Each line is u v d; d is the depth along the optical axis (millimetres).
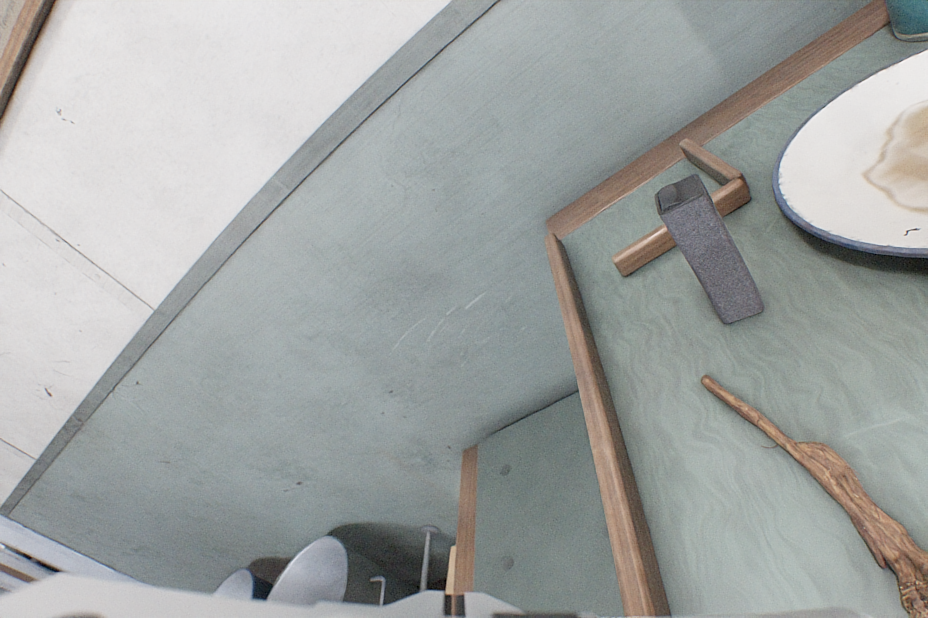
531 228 597
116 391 828
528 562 560
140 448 937
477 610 82
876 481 165
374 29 463
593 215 506
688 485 224
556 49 469
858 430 183
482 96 503
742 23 439
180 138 538
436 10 451
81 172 565
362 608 67
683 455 238
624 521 209
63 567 1782
